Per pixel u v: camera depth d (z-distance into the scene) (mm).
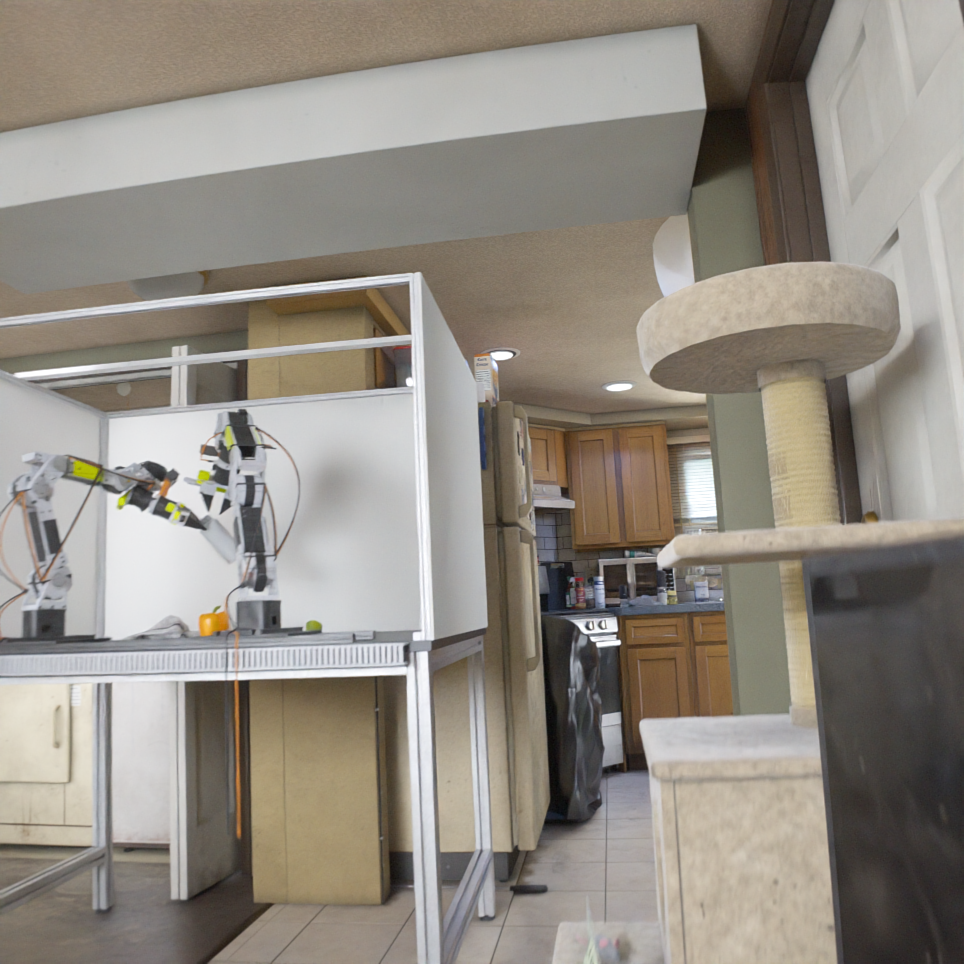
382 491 2751
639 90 1631
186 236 2043
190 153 1773
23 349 3381
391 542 2722
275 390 2938
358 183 1836
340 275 2821
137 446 2893
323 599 2723
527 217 2040
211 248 2119
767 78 1675
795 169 1649
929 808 336
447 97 1695
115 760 3348
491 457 2979
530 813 2776
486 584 2914
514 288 3015
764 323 972
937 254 1121
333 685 2748
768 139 1689
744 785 885
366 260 2711
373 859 2644
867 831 380
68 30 1554
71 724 3380
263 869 2694
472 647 2396
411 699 1706
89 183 1805
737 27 1650
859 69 1351
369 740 2703
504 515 2941
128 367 2406
